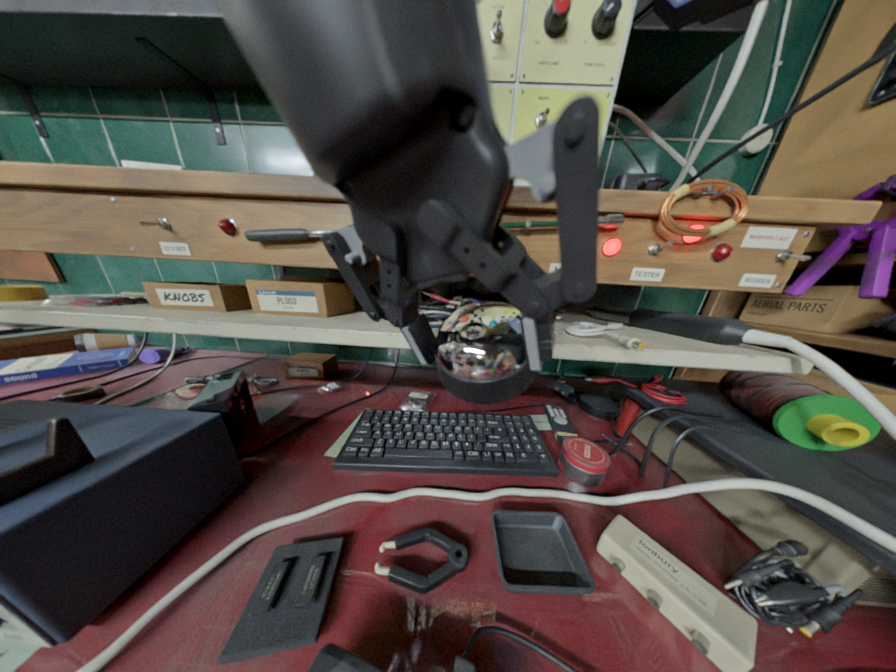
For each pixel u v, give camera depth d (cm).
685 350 22.8
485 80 6.6
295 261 25.9
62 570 16.1
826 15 46.2
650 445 30.6
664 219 21.2
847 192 41.0
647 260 24.2
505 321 13.5
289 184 22.4
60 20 40.6
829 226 22.6
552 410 49.6
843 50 42.5
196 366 65.6
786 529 23.8
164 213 24.8
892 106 37.2
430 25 5.1
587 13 19.3
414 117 6.1
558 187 6.7
